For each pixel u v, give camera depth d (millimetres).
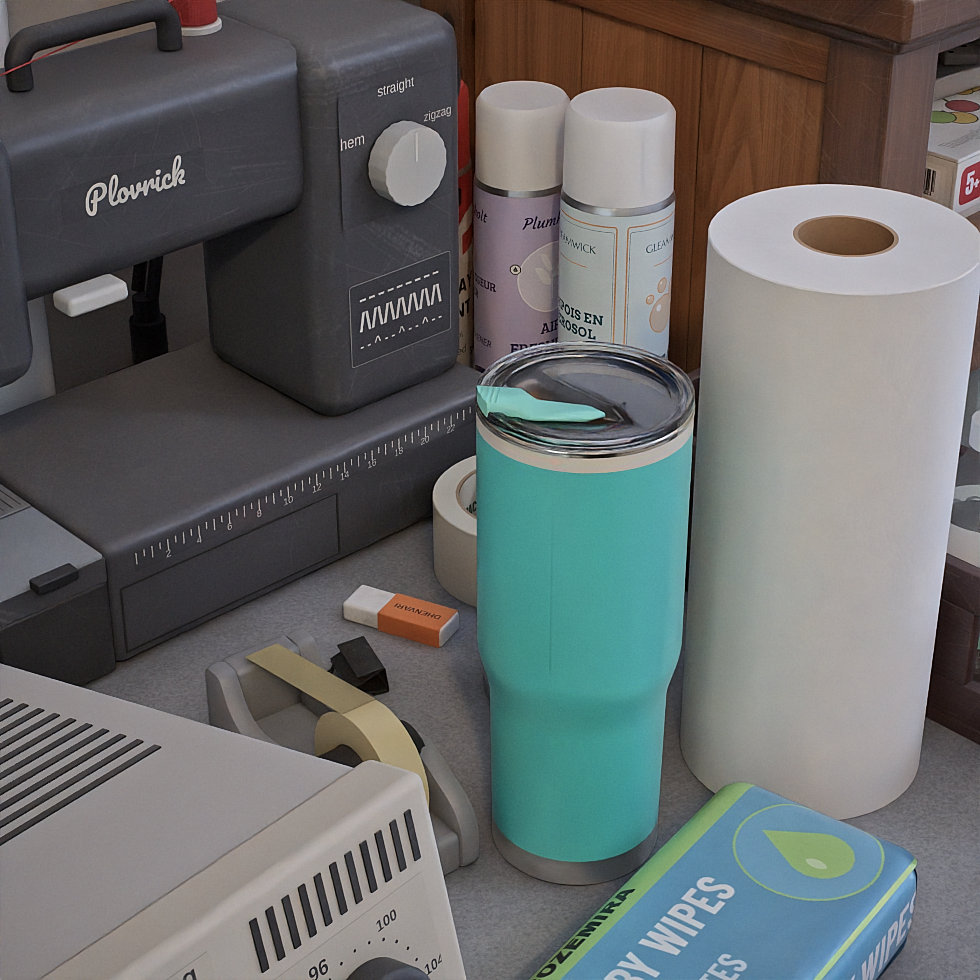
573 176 1189
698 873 891
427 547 1222
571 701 906
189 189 1069
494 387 872
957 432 934
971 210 1376
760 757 995
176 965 673
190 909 689
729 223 929
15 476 1138
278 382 1208
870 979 884
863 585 939
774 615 953
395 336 1192
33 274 1022
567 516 859
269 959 703
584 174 1182
